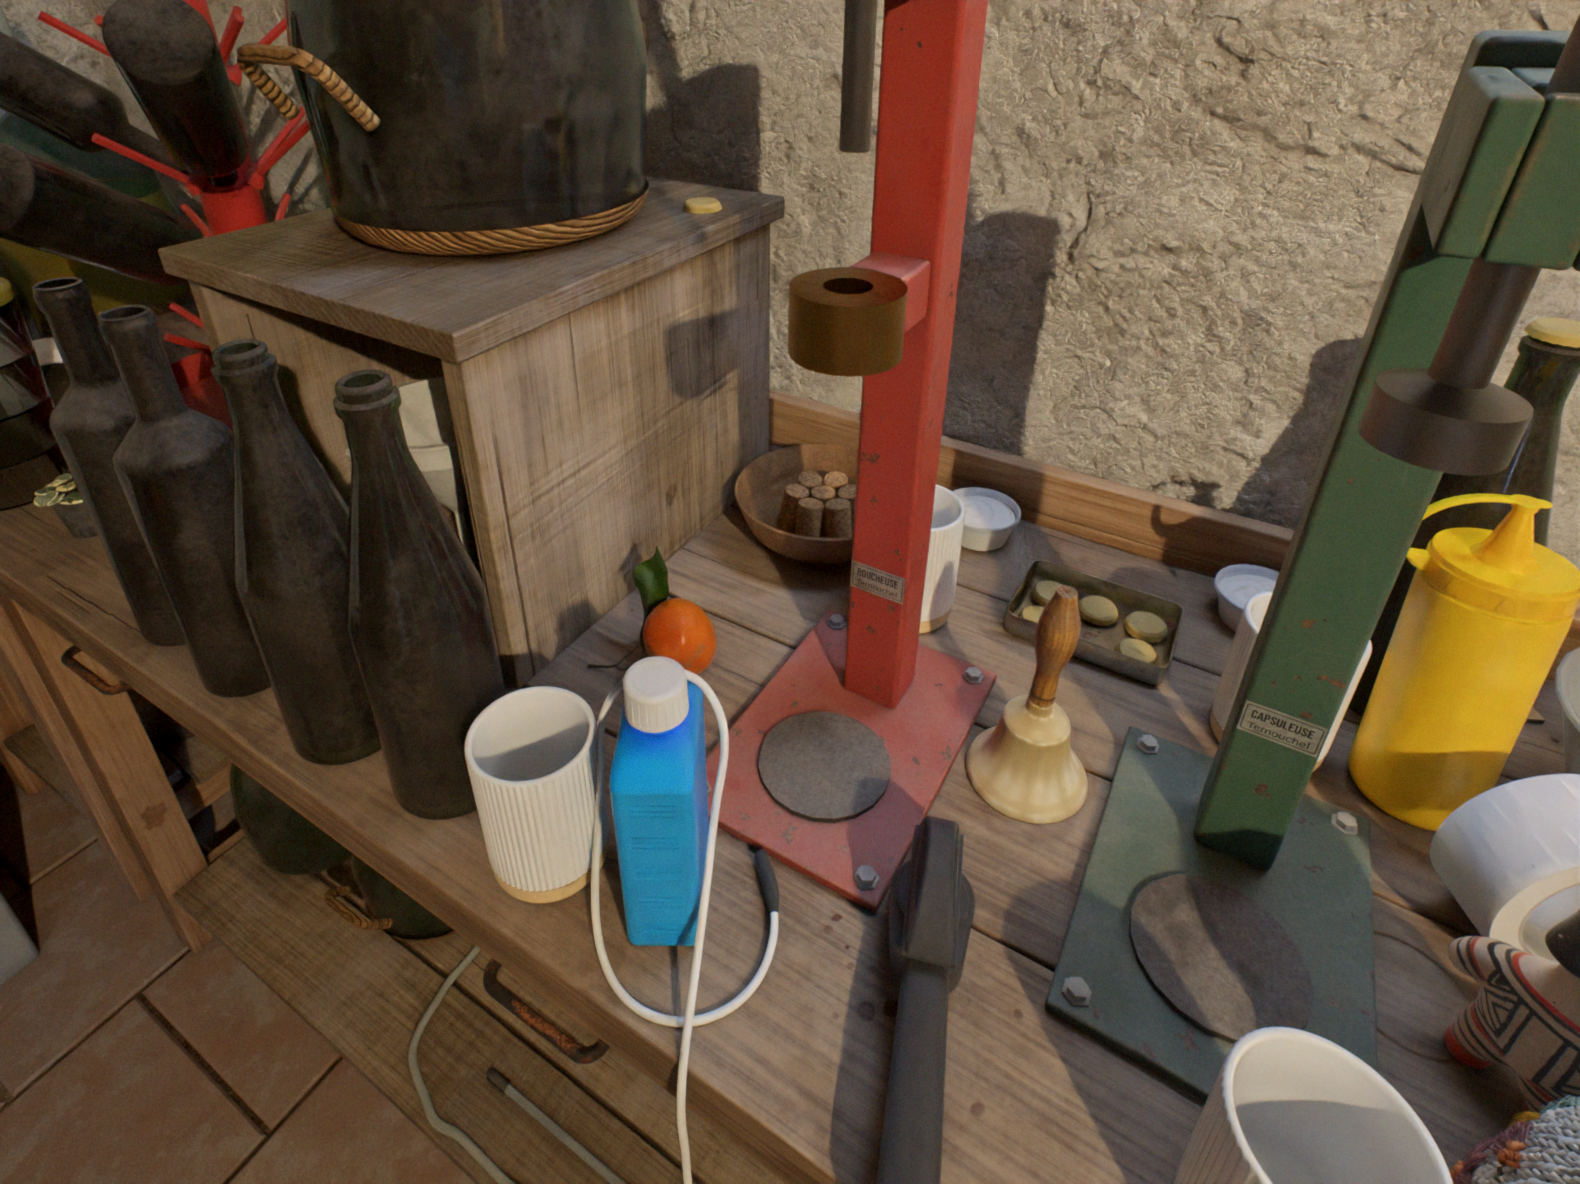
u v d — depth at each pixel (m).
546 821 0.485
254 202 0.978
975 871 0.540
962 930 0.473
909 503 0.559
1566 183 0.264
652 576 0.691
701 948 0.459
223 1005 1.285
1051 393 0.853
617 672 0.693
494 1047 1.103
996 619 0.746
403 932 1.199
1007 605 0.763
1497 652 0.496
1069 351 0.825
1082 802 0.580
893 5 0.438
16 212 0.684
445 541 0.507
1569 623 0.490
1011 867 0.542
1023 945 0.499
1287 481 0.764
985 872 0.539
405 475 0.482
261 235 0.710
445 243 0.628
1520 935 0.468
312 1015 1.138
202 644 0.639
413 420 0.793
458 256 0.657
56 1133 1.156
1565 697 0.546
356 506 0.481
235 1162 1.122
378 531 0.481
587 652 0.713
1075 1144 0.417
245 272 0.626
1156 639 0.714
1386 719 0.556
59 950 1.361
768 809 0.571
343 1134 1.145
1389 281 0.383
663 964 0.491
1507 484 0.545
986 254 0.828
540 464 0.632
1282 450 0.756
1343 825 0.554
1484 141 0.269
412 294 0.583
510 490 0.612
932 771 0.597
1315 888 0.522
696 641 0.656
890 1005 0.470
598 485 0.699
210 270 0.646
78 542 0.849
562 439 0.647
